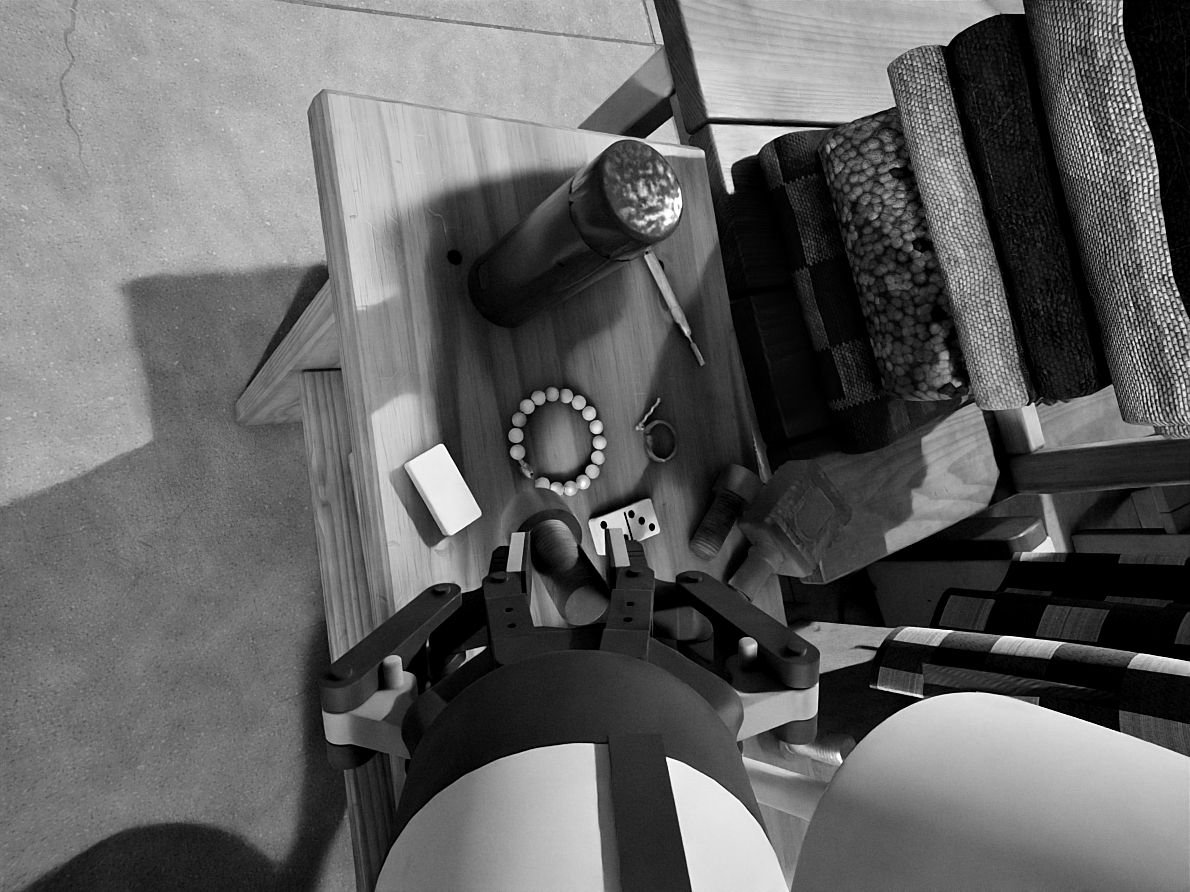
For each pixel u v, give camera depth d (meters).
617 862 0.104
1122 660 0.546
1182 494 1.715
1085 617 0.663
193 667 0.834
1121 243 0.442
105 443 0.824
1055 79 0.463
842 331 0.636
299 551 0.909
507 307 0.435
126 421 0.838
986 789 0.214
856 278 0.619
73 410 0.814
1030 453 0.788
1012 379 0.506
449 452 0.434
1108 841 0.190
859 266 0.609
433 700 0.184
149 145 0.896
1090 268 0.466
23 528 0.778
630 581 0.239
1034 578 0.815
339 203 0.425
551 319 0.485
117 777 0.787
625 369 0.511
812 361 0.672
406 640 0.210
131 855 0.786
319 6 1.038
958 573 1.225
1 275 0.804
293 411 0.847
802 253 0.644
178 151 0.911
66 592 0.787
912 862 0.208
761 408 0.658
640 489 0.501
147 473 0.840
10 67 0.845
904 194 0.566
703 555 0.507
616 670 0.149
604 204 0.332
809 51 0.740
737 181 0.657
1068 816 0.198
